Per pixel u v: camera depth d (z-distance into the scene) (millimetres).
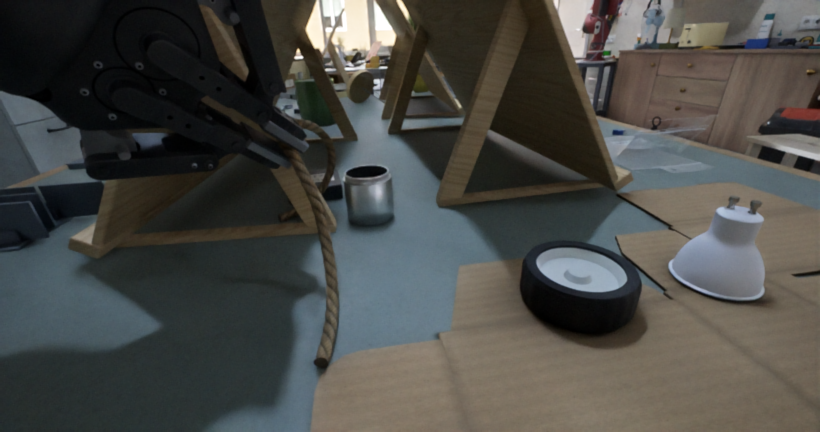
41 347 204
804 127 1817
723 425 146
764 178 403
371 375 175
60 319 225
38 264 288
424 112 898
